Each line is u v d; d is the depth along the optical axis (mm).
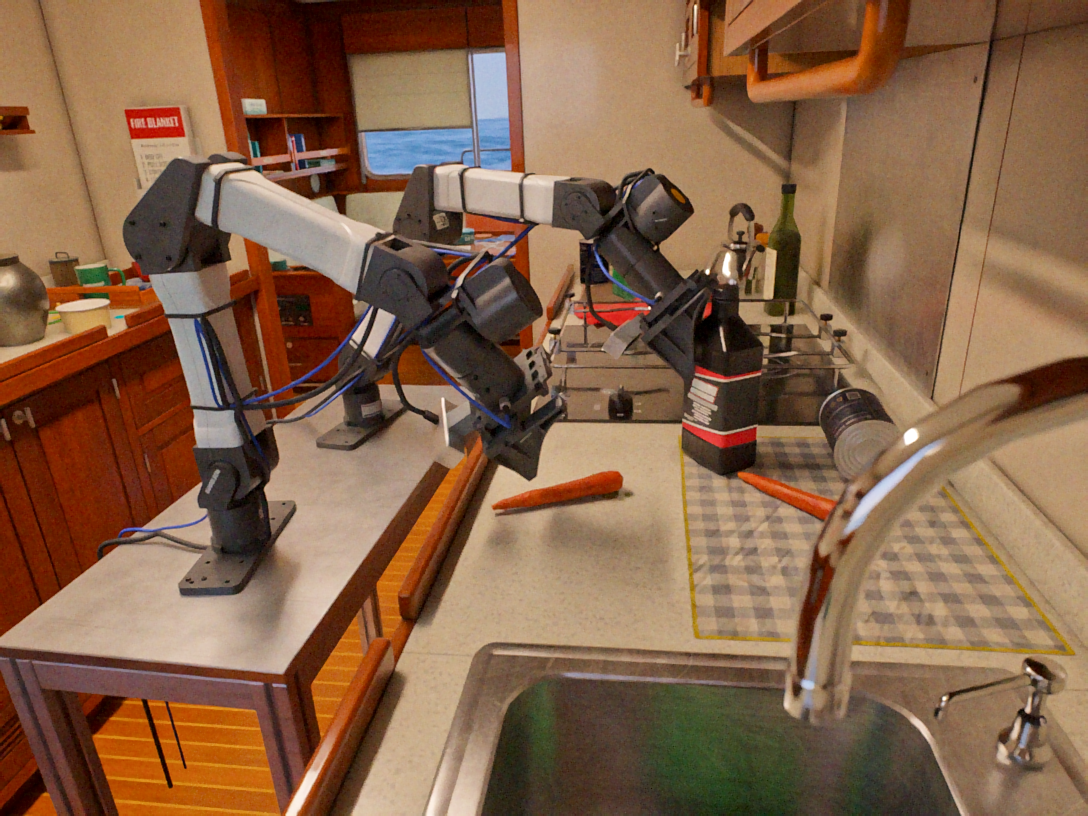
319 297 3784
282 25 4405
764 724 620
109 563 893
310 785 496
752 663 632
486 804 526
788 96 619
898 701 587
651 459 1019
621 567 779
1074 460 685
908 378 1103
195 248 751
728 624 685
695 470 980
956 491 903
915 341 1080
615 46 2019
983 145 879
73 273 2166
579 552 809
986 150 872
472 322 727
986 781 515
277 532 934
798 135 1960
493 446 785
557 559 798
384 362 1211
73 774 819
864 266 1337
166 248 733
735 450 947
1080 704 580
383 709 604
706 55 1435
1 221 2049
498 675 632
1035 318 757
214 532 880
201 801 1608
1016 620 675
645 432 1105
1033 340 761
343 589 826
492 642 671
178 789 1640
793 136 2027
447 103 4740
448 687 624
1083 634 641
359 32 4621
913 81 1102
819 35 699
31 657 754
